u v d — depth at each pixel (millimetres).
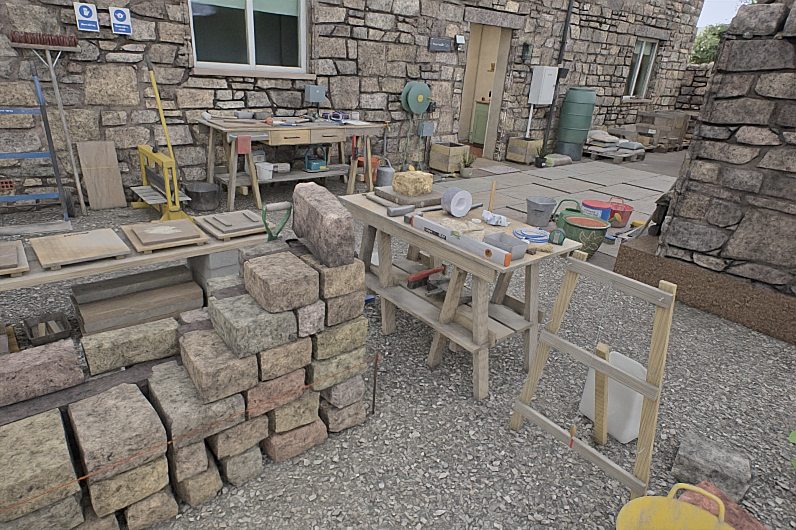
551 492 1898
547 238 2377
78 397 1663
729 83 3119
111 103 4488
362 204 2718
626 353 2875
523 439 2152
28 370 1602
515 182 6926
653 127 10502
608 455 2106
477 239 2244
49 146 3935
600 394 1956
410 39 6323
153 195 4408
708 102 3220
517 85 7975
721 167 3258
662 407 2433
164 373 1807
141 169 4663
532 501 1846
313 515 1729
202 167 5189
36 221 4170
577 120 8538
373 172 6282
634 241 3921
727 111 3154
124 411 1616
